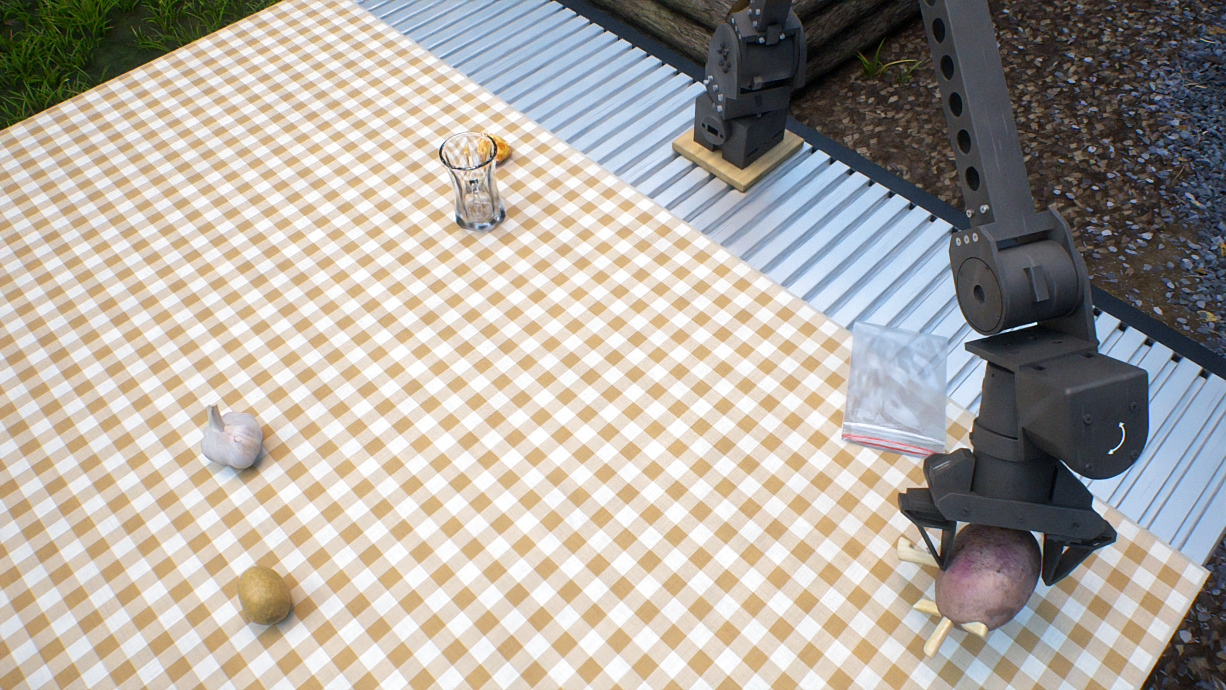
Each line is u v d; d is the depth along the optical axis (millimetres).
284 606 743
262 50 1297
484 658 742
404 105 1211
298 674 736
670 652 743
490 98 1218
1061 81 2508
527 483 845
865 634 751
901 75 2516
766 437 874
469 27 1331
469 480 848
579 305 983
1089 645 742
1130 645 742
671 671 734
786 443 869
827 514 821
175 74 1263
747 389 910
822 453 862
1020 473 629
